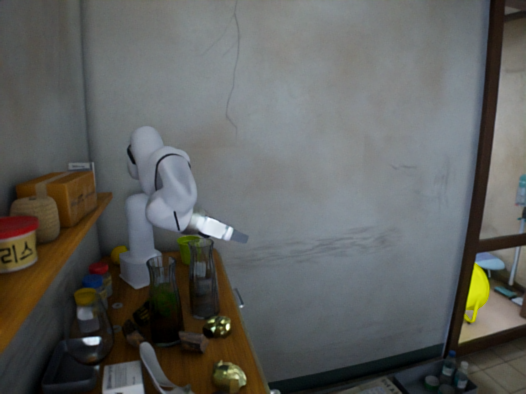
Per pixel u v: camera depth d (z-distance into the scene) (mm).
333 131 1421
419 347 1855
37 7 714
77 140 1049
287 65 1311
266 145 1364
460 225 1722
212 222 759
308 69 1335
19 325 334
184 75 1226
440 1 1409
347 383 1749
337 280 1595
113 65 1156
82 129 1112
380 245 1613
